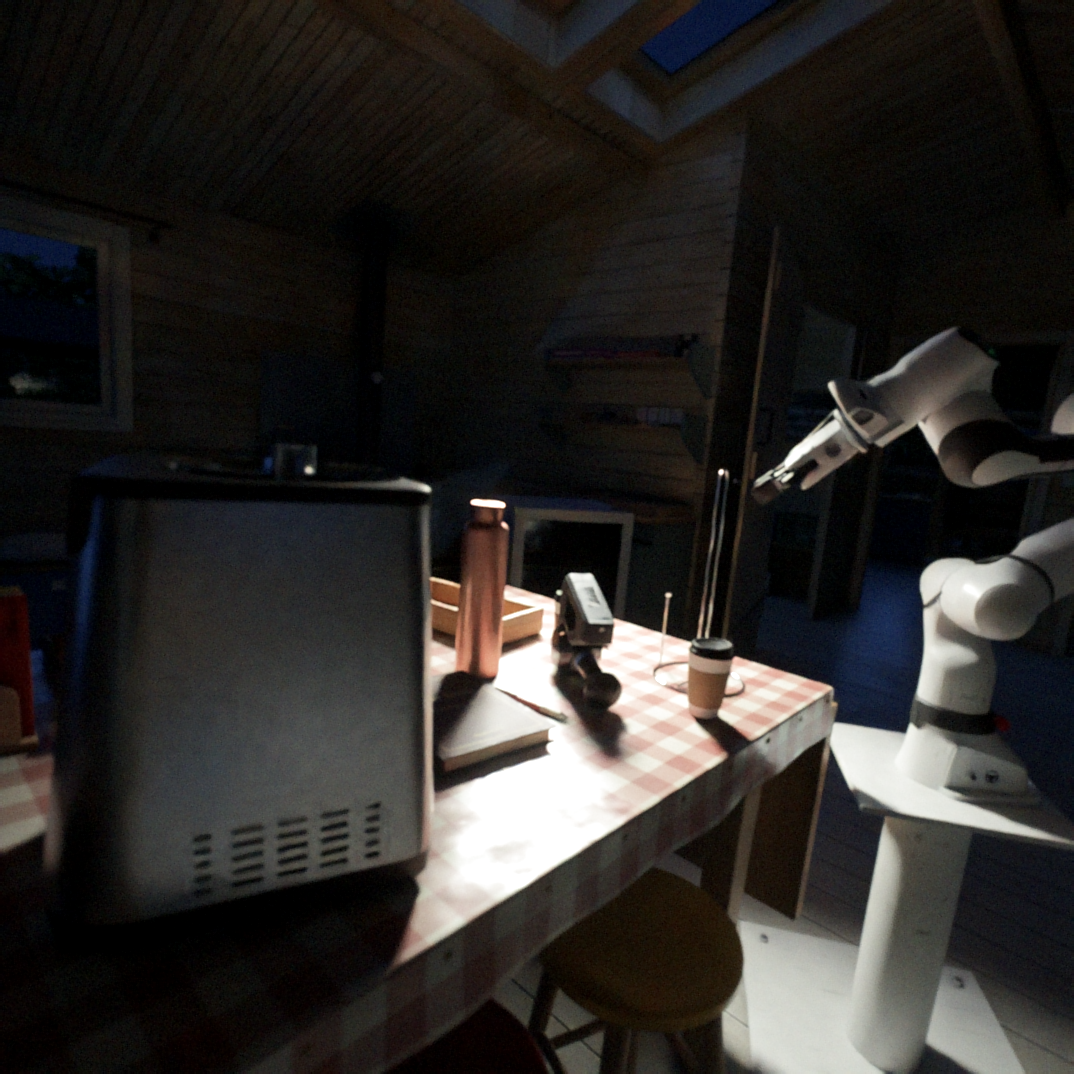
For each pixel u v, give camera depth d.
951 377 0.854
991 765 1.097
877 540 7.668
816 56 2.591
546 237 3.726
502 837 0.621
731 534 3.432
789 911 1.186
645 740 0.851
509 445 4.034
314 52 2.300
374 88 2.506
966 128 3.226
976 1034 1.301
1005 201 4.060
